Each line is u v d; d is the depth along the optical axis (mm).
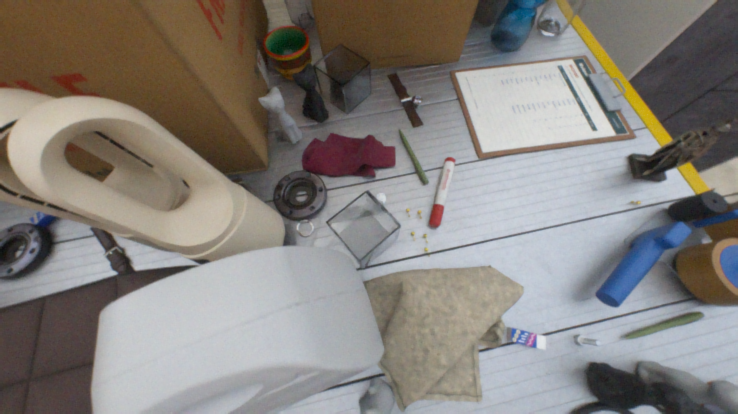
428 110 543
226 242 318
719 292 364
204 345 149
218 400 167
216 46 353
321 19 476
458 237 442
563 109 533
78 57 257
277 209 450
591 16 889
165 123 352
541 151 504
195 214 310
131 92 301
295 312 173
